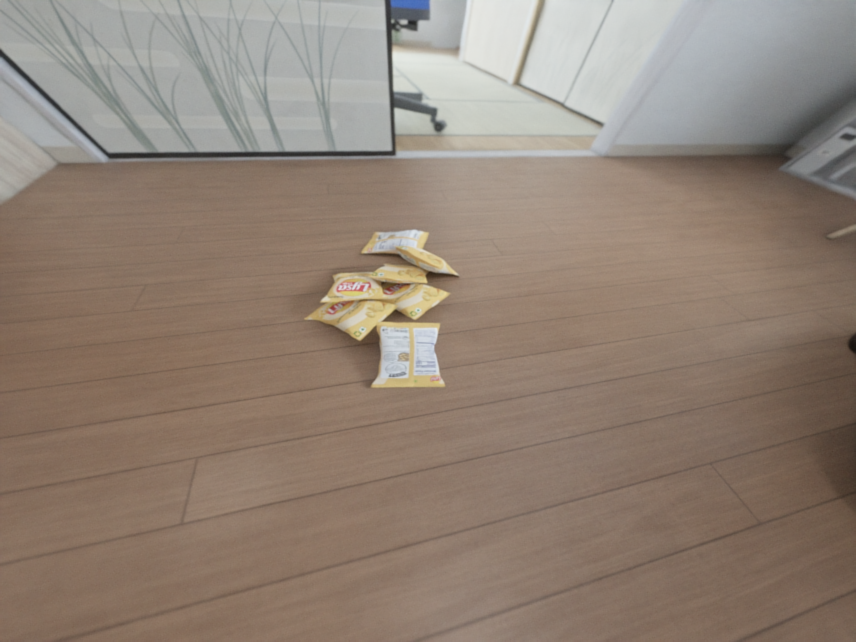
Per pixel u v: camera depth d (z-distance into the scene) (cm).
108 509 32.5
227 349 47.6
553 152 124.6
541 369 49.0
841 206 105.2
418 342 46.1
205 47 72.3
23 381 41.7
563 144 133.0
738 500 37.3
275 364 46.3
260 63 77.1
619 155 126.4
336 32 74.2
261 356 47.1
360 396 43.6
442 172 102.3
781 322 60.9
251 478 35.4
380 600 29.0
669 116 113.5
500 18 223.0
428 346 46.4
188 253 63.4
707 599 30.7
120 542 30.7
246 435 38.8
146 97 79.3
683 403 46.3
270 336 49.9
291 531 32.2
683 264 73.1
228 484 34.9
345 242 70.0
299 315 53.5
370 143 103.2
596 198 96.1
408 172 100.4
